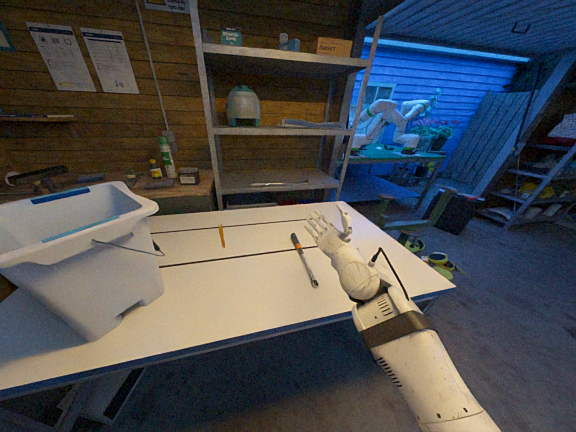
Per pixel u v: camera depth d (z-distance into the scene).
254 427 0.804
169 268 0.687
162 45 1.107
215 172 1.132
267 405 0.866
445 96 3.359
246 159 1.574
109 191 0.586
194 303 0.562
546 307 1.364
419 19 1.282
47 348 0.447
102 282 0.423
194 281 0.636
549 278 1.621
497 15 1.210
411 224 1.308
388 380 0.960
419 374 0.225
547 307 1.365
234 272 0.677
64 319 0.393
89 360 0.427
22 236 0.464
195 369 0.982
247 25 1.140
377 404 0.879
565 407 0.885
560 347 1.123
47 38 0.995
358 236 0.903
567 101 2.029
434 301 0.700
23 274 0.314
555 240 2.151
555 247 2.029
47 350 0.443
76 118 1.189
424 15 1.233
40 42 0.997
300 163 1.694
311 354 1.057
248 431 0.794
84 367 0.416
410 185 3.824
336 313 0.545
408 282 0.655
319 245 0.482
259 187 1.257
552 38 1.507
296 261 0.737
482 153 3.586
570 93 1.982
